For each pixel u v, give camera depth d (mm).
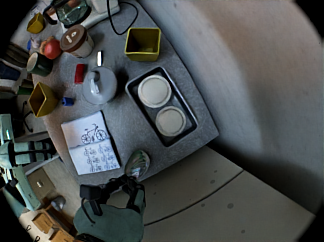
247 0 76
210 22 172
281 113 141
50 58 246
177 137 361
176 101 357
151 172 372
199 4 154
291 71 90
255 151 264
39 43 230
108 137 334
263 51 118
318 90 57
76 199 1220
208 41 219
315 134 78
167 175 385
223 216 149
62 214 1197
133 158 350
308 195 86
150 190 343
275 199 110
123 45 319
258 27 97
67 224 1152
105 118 336
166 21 303
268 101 161
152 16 352
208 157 358
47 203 1033
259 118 205
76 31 209
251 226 100
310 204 73
